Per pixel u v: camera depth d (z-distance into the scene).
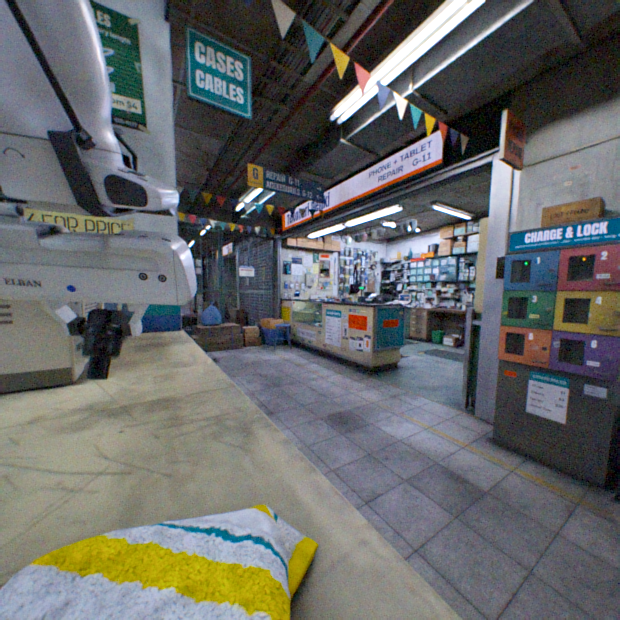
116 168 0.240
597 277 1.446
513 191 2.012
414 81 1.682
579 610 0.909
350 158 2.569
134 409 0.335
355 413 2.371
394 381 3.247
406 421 2.236
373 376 3.430
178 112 2.299
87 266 0.271
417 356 4.556
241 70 1.339
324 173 2.900
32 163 0.208
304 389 2.939
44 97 0.199
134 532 0.130
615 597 0.950
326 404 2.553
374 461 1.699
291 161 3.128
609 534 1.201
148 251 0.270
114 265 0.276
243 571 0.111
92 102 0.221
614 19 1.478
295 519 0.176
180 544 0.124
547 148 1.836
